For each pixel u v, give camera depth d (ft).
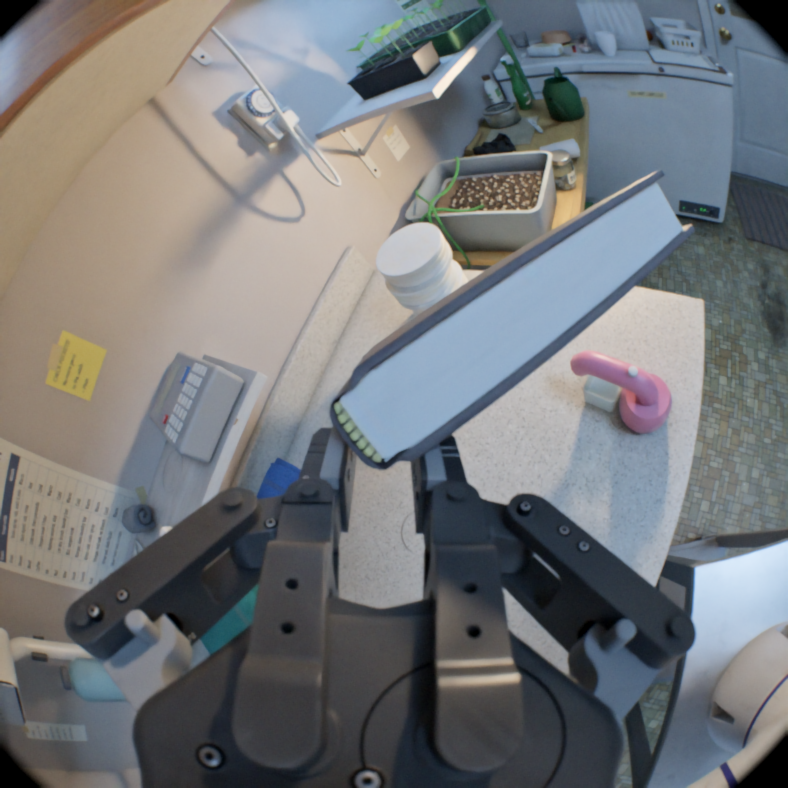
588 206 4.391
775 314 2.467
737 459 2.465
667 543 0.905
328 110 1.744
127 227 1.134
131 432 1.371
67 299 0.999
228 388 1.209
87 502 1.195
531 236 1.968
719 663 0.609
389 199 2.393
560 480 1.242
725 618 0.701
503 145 2.581
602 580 0.181
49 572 0.985
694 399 1.025
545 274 0.295
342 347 2.194
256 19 1.082
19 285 0.788
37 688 0.697
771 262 2.580
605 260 0.293
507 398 1.500
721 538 1.848
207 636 1.467
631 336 1.272
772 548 0.678
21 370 0.873
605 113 2.919
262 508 0.269
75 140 0.555
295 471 1.759
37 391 0.952
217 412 1.190
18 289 0.789
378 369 0.306
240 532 0.235
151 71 0.639
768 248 2.629
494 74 3.170
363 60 1.774
